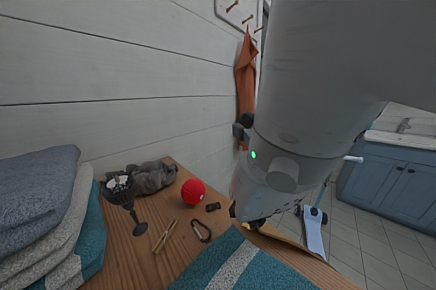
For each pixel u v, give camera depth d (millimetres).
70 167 206
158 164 418
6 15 220
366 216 1074
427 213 813
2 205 106
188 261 192
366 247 839
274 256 194
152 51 442
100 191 356
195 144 717
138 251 205
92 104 356
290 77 54
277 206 131
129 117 441
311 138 60
